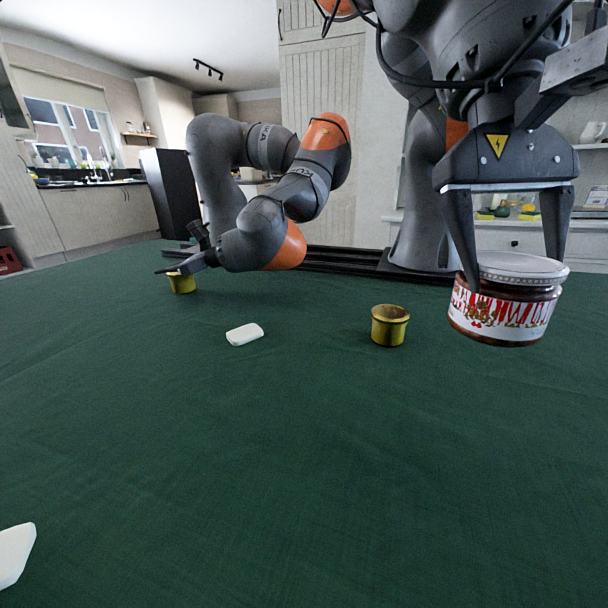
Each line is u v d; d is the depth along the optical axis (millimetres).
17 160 3030
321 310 672
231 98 5816
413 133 740
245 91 5843
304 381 449
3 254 3058
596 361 481
